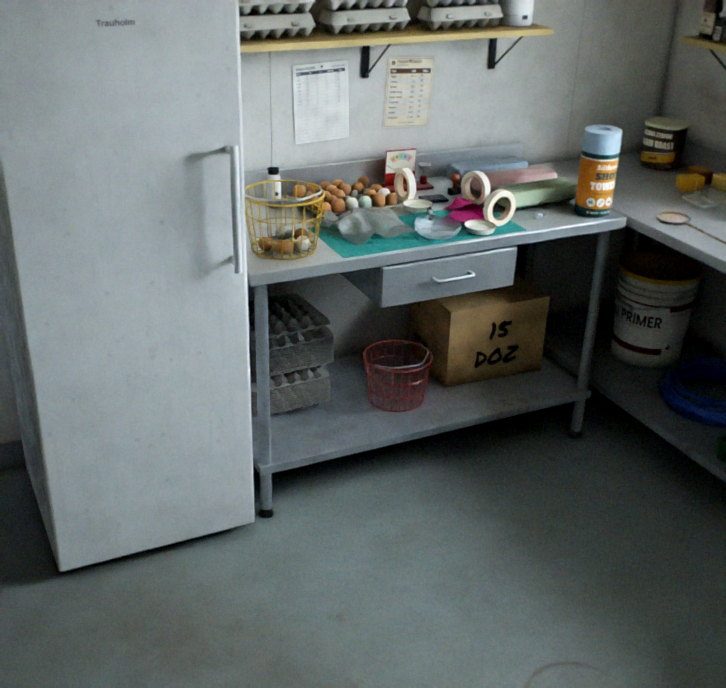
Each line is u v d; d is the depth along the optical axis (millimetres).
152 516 2866
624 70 3748
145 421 2718
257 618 2724
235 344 2736
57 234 2386
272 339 3203
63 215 2372
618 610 2786
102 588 2820
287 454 3106
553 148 3763
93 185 2372
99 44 2239
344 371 3613
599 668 2585
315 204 2891
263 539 3038
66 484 2697
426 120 3467
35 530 3053
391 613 2754
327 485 3306
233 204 2489
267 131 3232
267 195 3199
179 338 2652
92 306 2505
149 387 2678
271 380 3275
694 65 3702
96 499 2759
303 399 3311
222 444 2863
